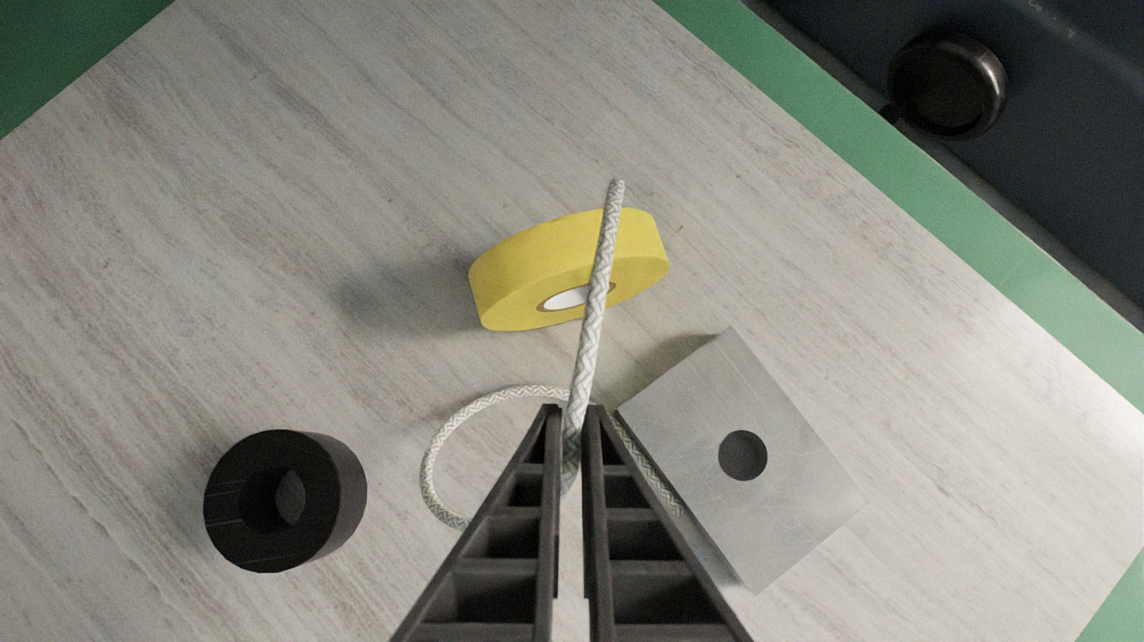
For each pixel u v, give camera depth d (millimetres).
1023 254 295
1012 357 284
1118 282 457
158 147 301
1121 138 377
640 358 282
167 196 296
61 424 274
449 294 287
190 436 273
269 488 262
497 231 294
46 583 260
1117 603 263
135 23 316
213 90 308
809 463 253
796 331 286
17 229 292
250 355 281
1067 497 271
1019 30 375
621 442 143
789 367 282
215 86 308
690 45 315
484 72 311
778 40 318
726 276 291
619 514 122
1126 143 377
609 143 304
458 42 314
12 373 278
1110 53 354
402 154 302
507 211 296
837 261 293
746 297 289
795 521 248
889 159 305
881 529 268
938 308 288
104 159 300
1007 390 281
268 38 314
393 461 272
